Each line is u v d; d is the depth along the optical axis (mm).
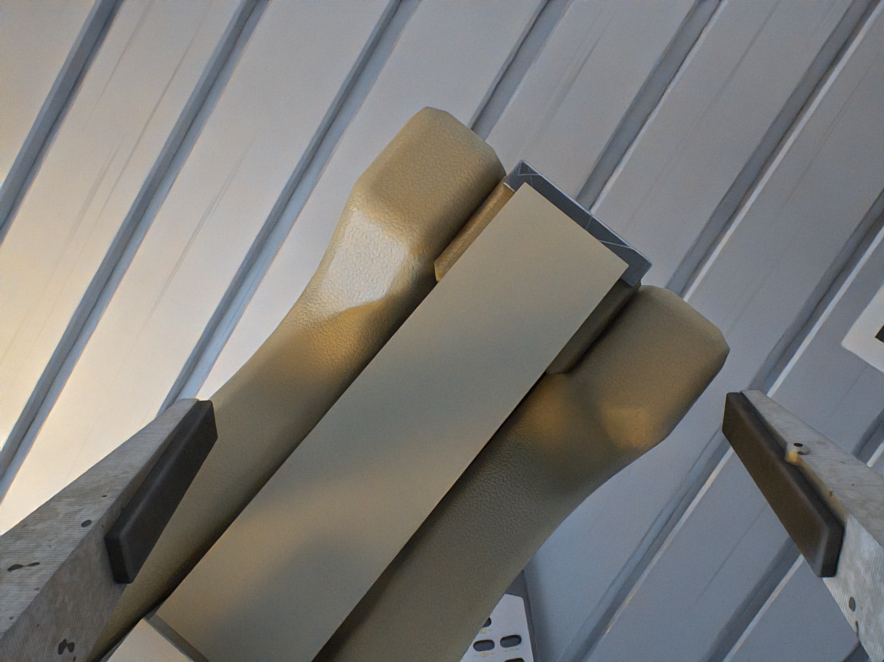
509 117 304
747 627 329
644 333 105
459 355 98
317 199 312
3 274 323
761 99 298
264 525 93
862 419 313
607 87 301
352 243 113
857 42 294
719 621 327
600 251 102
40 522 79
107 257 321
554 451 116
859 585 76
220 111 309
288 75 306
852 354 310
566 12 298
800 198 302
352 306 121
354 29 302
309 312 124
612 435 107
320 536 93
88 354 326
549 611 331
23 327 326
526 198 102
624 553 326
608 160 316
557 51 300
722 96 299
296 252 315
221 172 313
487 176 108
